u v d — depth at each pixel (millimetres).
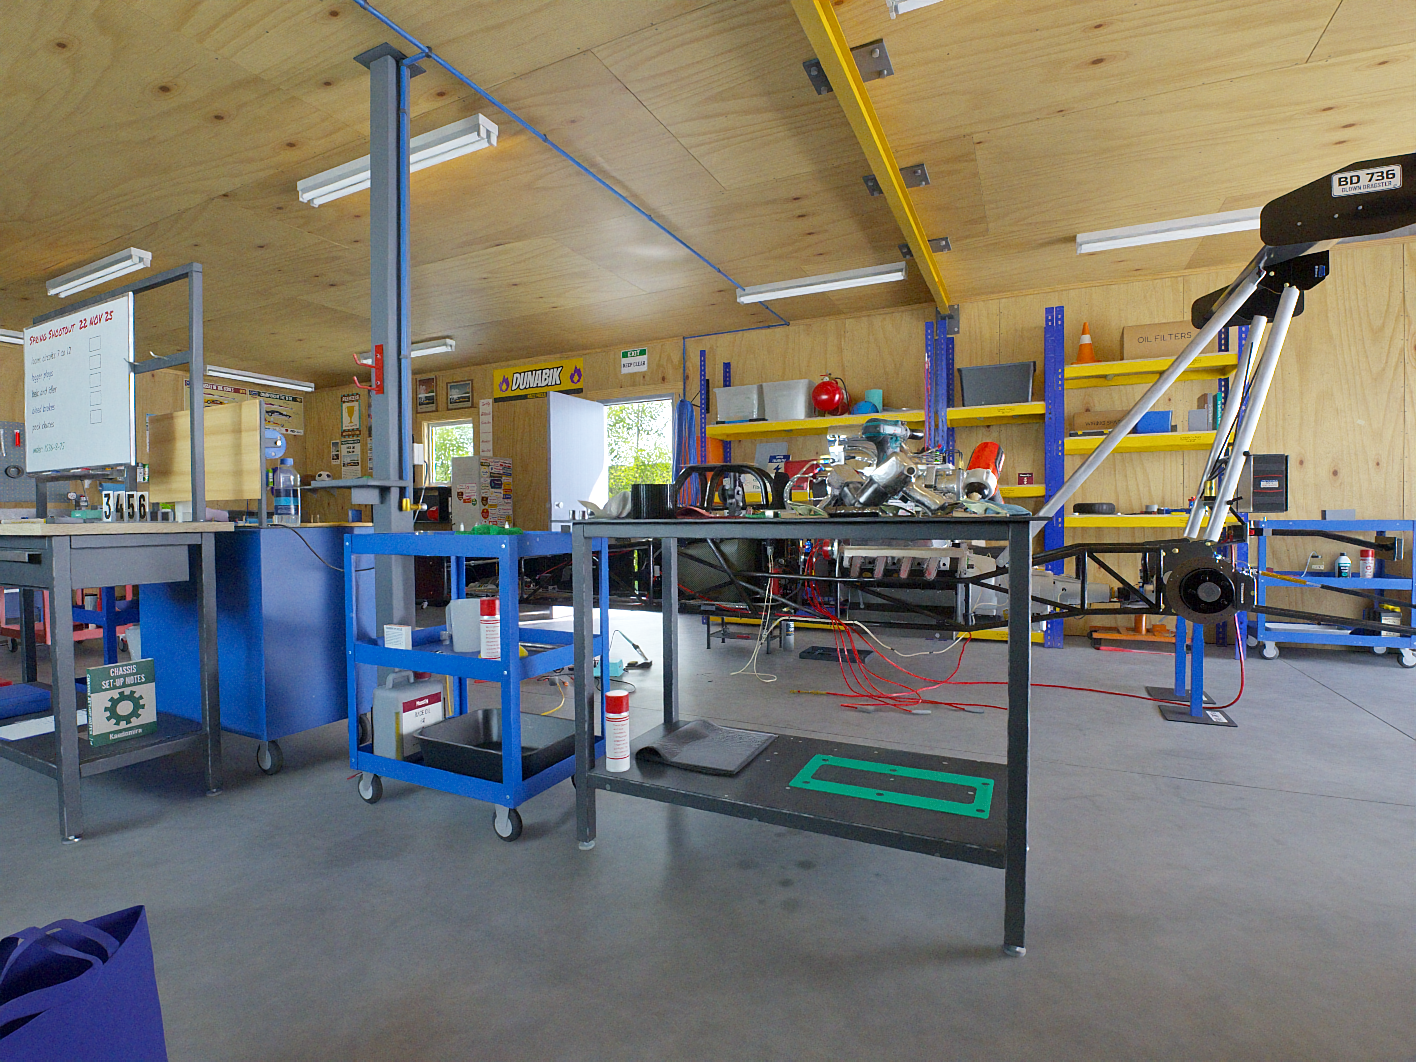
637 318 5716
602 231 3959
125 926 1006
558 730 2207
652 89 2630
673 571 2238
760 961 1351
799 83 2598
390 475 2418
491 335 6194
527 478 7160
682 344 6312
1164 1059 1077
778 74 2543
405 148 2421
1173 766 2364
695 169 3254
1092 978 1279
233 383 7951
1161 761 2415
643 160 3166
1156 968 1302
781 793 1656
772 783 1719
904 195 3481
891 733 2784
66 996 796
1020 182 3382
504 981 1293
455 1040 1141
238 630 2313
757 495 5435
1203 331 2848
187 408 7503
